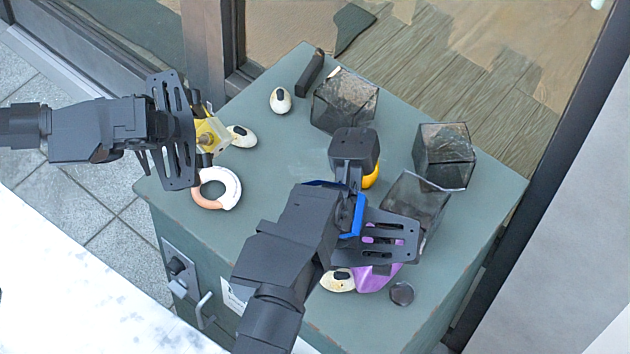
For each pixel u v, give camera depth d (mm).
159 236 1227
